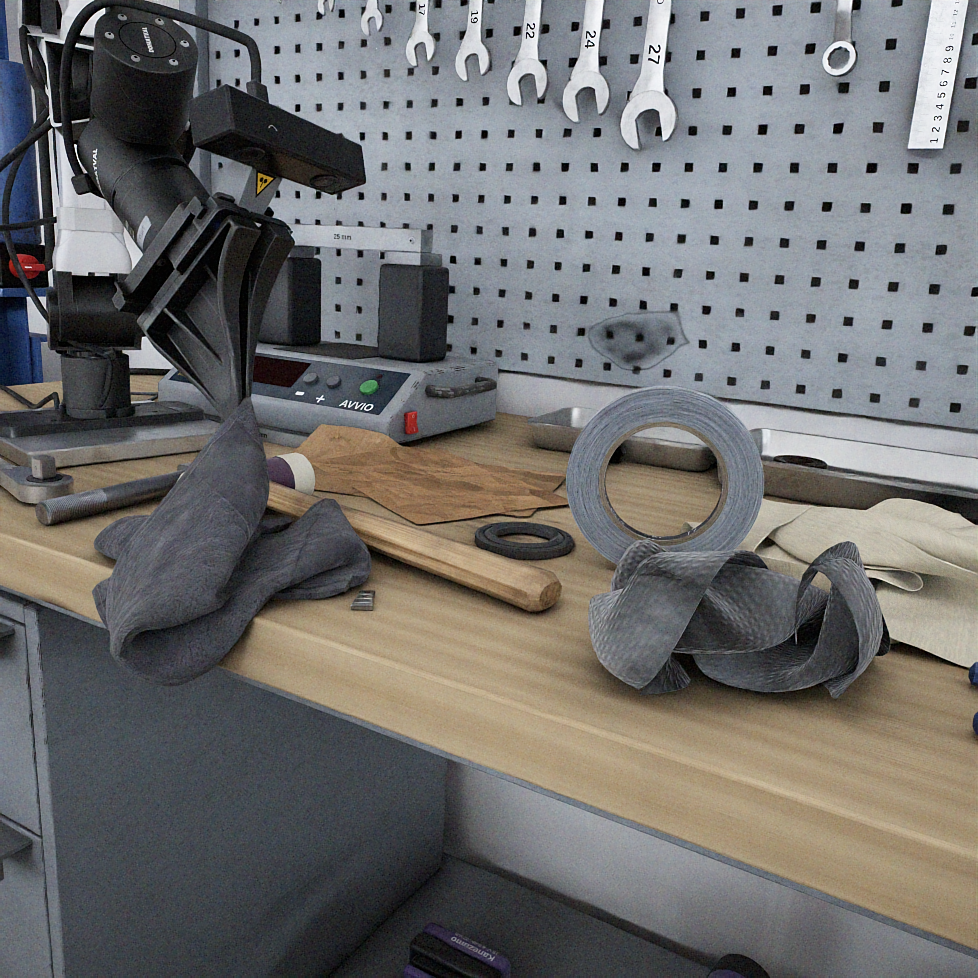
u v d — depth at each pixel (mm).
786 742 406
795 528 659
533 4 1023
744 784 376
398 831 1219
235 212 537
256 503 537
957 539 588
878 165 908
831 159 929
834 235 941
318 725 1022
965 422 913
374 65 1183
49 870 752
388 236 1026
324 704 493
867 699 451
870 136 907
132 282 558
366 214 1235
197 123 492
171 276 555
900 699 453
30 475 702
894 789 374
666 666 455
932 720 434
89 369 873
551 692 440
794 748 401
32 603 700
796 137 942
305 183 573
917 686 469
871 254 927
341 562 557
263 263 566
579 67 1007
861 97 904
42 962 787
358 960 1164
